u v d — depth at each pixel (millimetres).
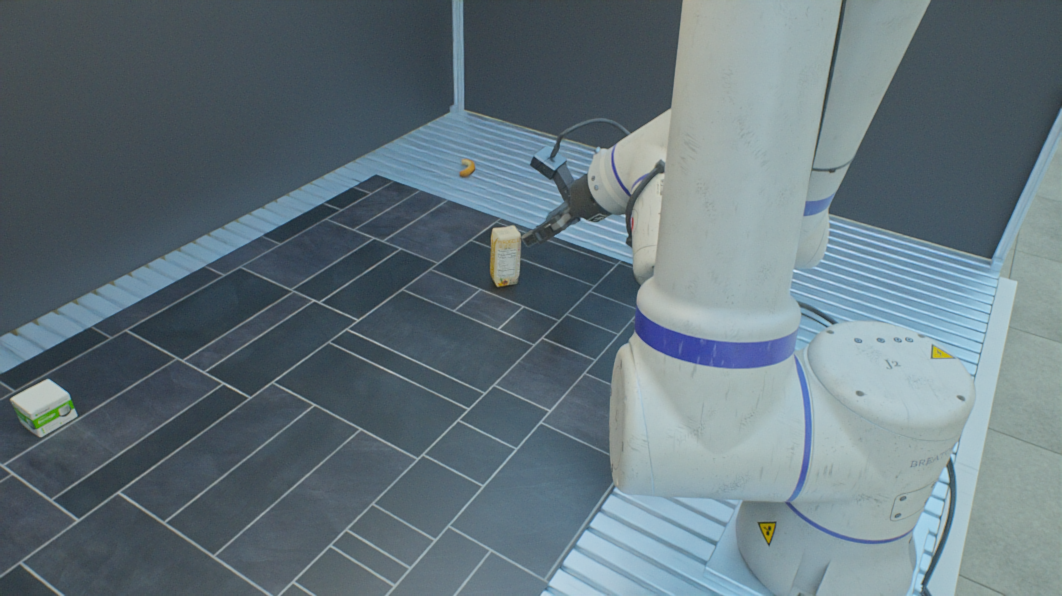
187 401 1119
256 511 967
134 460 1026
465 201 1644
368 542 936
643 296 766
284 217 1574
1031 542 1997
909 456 740
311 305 1319
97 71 1213
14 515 949
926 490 782
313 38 1558
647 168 1057
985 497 2111
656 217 1015
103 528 938
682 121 687
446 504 987
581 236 1546
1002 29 1348
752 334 705
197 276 1375
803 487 767
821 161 894
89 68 1201
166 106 1332
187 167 1408
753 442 748
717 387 724
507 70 1924
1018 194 1455
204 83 1380
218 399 1125
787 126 654
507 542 944
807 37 630
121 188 1312
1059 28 1307
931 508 1018
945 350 798
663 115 1073
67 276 1283
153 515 956
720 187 675
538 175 1758
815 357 783
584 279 1418
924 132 1489
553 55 1835
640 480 766
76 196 1250
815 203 951
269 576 893
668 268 733
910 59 1443
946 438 736
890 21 751
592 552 940
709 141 668
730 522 963
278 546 926
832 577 839
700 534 972
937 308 1400
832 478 760
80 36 1174
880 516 789
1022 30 1335
